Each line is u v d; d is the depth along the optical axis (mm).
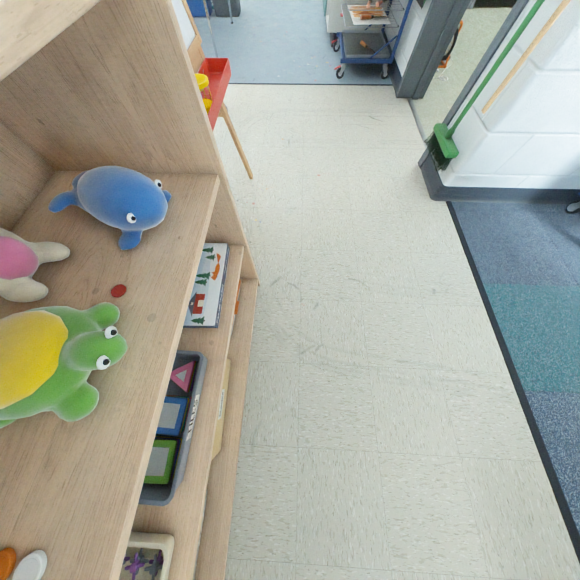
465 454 740
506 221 1175
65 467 239
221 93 760
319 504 689
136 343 297
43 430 255
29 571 202
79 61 288
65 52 281
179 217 394
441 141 1073
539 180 1096
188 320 543
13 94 328
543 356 874
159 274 343
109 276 343
